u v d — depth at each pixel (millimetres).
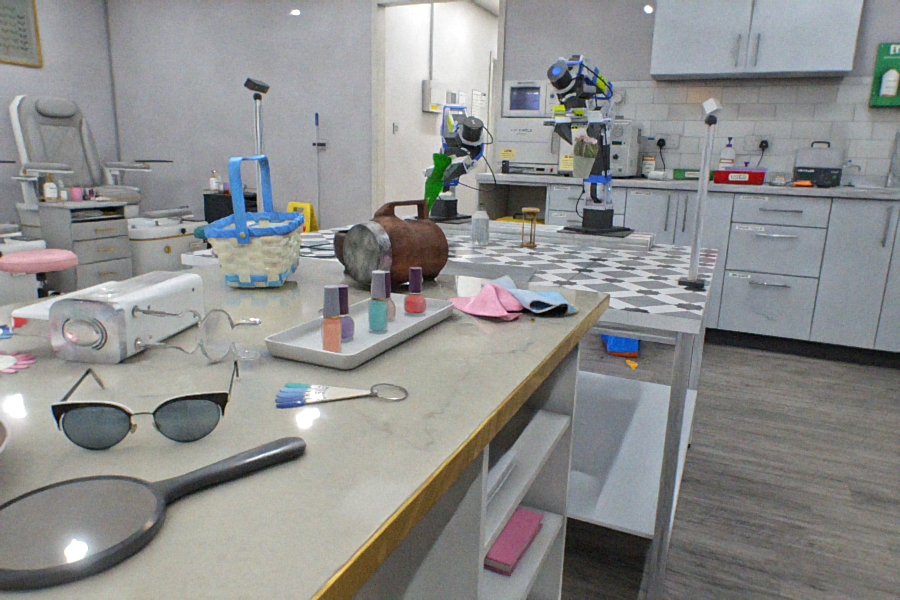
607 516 1416
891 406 2698
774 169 3712
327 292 739
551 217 3737
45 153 4818
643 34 3875
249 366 725
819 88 3540
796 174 3391
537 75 4198
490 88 6792
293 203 4799
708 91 3778
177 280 837
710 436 2357
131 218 4979
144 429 558
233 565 381
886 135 3452
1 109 5020
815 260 3199
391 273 1107
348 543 405
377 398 642
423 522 781
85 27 5568
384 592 831
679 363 1229
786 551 1676
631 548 1670
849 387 2912
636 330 1258
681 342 1219
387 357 770
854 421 2531
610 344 3277
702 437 2346
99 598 350
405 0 4476
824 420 2532
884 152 3471
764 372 3084
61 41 5390
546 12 4094
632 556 1637
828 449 2278
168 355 754
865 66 3438
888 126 3440
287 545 402
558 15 4066
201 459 508
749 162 3499
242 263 1086
